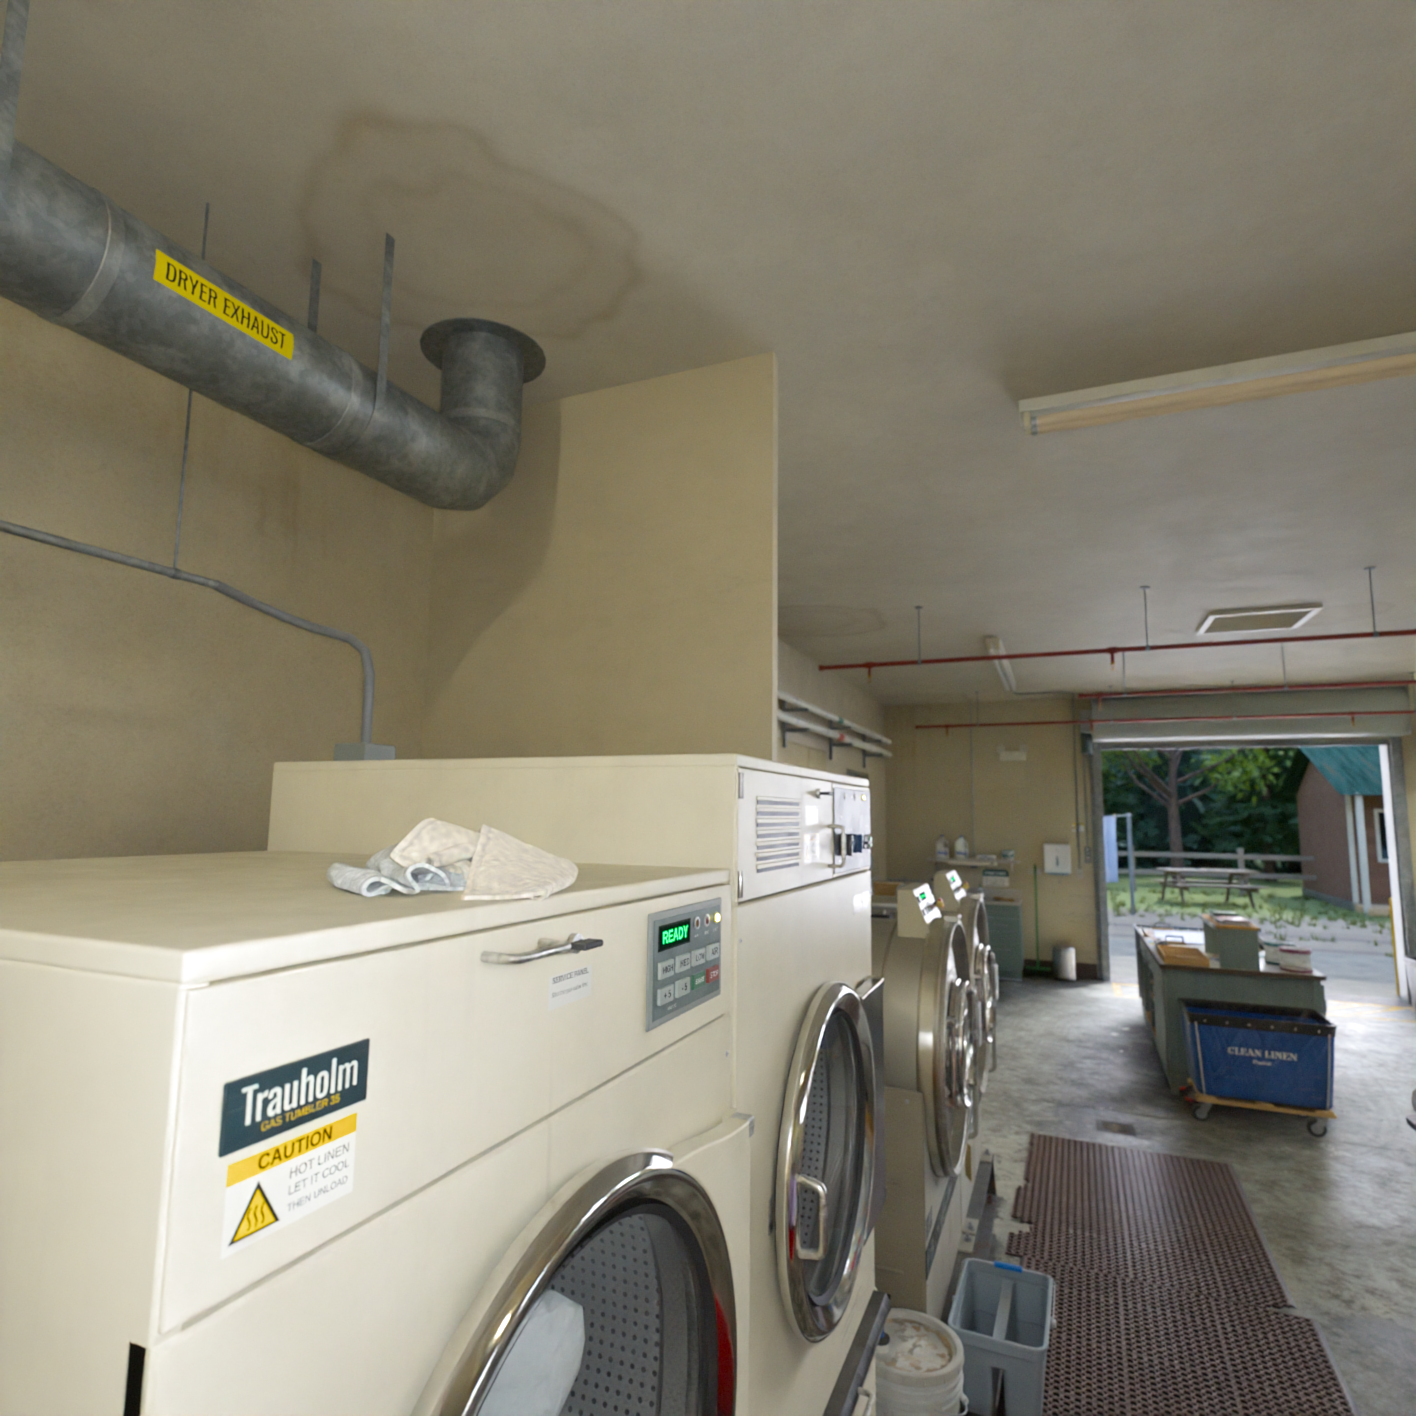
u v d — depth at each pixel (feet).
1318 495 12.072
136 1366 1.588
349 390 6.410
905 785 34.867
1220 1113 17.047
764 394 8.475
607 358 8.659
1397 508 12.535
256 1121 1.773
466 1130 2.398
